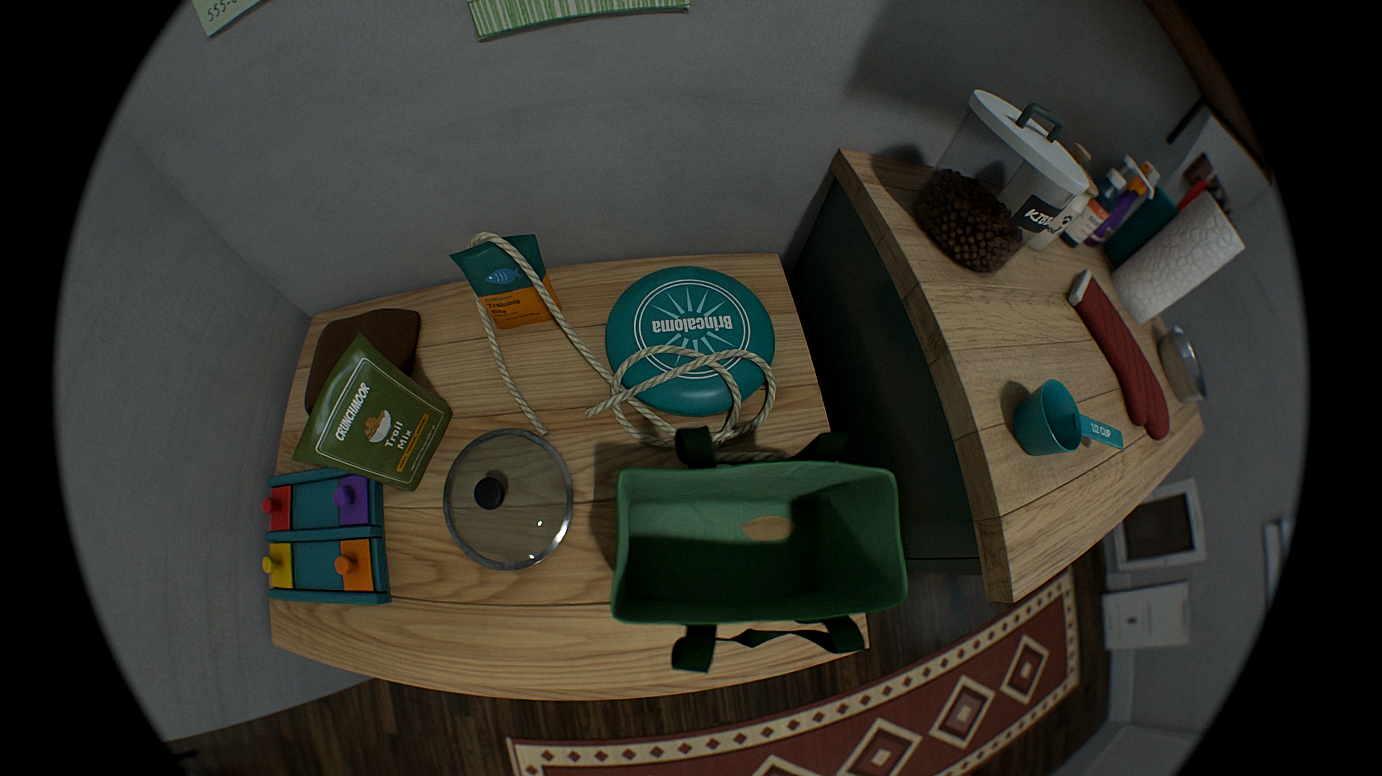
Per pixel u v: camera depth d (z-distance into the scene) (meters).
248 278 0.361
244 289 0.354
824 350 0.590
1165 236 0.266
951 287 0.332
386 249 0.459
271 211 0.306
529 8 0.221
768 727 0.816
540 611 0.380
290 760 0.478
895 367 0.405
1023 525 0.233
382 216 0.402
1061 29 0.177
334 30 0.160
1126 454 0.265
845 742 0.783
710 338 0.502
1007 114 0.224
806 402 0.507
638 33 0.270
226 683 0.171
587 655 0.363
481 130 0.338
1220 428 0.462
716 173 0.459
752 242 0.598
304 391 0.460
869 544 0.298
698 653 0.208
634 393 0.467
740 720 0.829
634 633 0.378
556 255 0.566
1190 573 0.495
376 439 0.329
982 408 0.276
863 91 0.338
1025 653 0.860
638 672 0.358
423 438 0.416
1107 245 0.440
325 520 0.365
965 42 0.247
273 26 0.115
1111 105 0.240
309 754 0.529
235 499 0.313
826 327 0.574
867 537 0.303
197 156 0.164
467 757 0.695
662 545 0.418
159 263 0.172
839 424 0.560
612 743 0.777
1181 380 0.297
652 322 0.506
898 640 0.928
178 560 0.175
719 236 0.578
